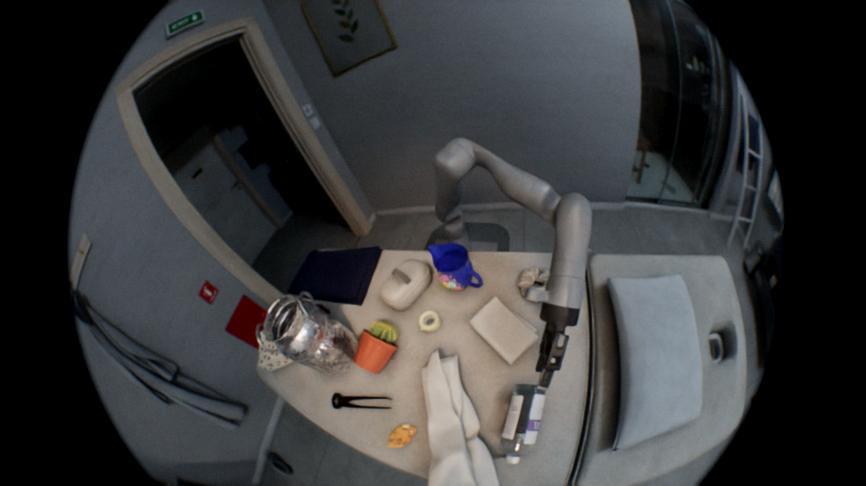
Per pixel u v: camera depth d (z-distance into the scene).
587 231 0.318
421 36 0.855
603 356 0.381
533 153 1.260
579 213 0.319
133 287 0.338
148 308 0.415
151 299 0.441
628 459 0.174
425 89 1.130
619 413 0.250
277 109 1.141
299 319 0.450
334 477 0.725
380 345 0.505
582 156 1.134
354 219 1.916
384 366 0.549
